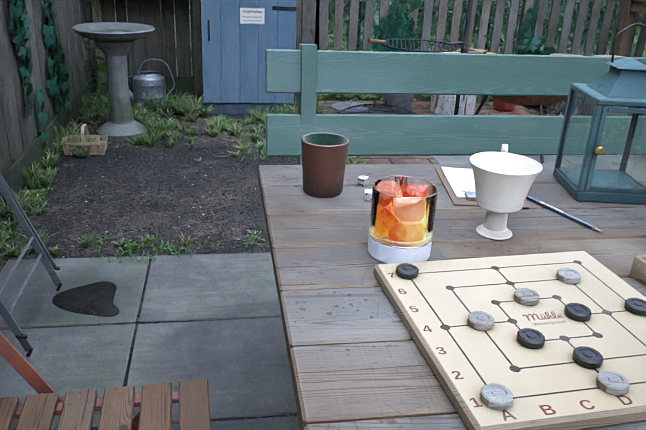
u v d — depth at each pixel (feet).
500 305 2.346
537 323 2.244
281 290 2.508
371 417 1.854
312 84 5.372
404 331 2.255
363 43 15.913
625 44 16.415
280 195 3.401
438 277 2.524
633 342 2.161
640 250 2.968
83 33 11.148
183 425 3.084
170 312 6.721
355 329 2.253
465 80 5.605
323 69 5.393
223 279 7.419
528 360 2.038
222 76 13.957
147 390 3.308
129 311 6.712
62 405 3.242
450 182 3.659
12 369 5.742
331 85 5.430
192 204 9.491
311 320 2.294
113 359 5.942
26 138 9.981
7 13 9.189
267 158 11.616
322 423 1.835
